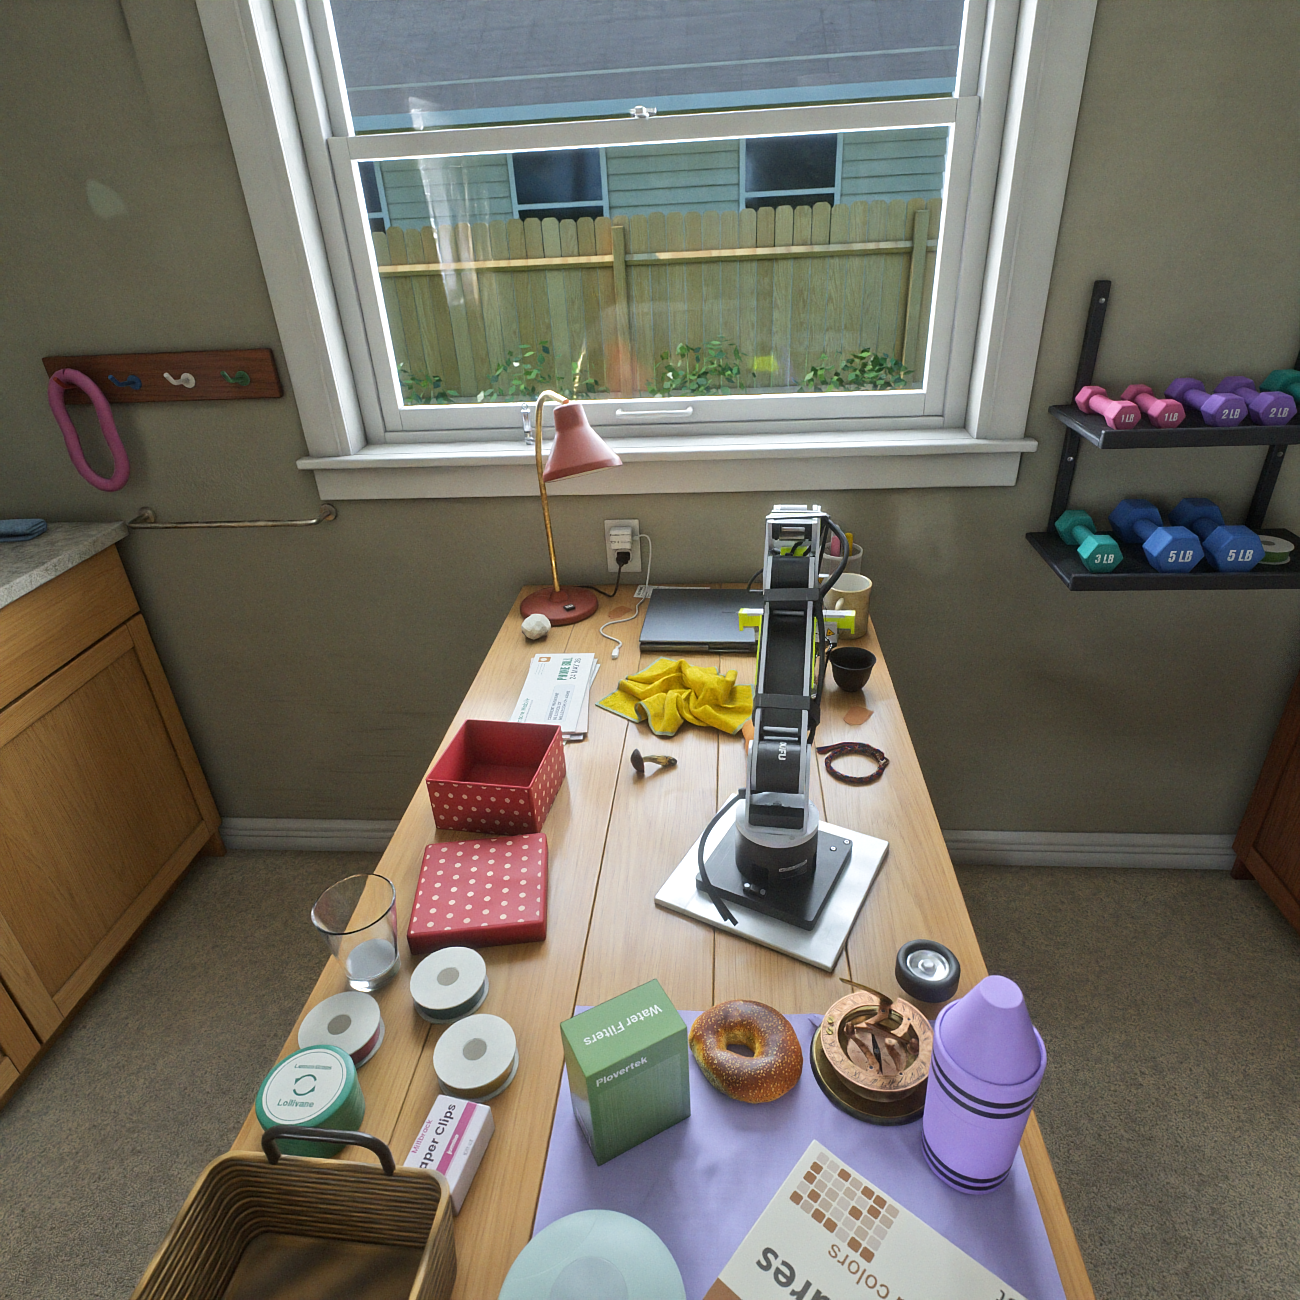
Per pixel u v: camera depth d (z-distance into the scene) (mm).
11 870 1507
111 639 1743
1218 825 1911
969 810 1948
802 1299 569
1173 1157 1392
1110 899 1890
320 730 1990
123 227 1476
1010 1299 563
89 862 1690
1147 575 1361
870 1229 605
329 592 1804
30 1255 1345
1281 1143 1403
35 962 1558
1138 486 1552
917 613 1714
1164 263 1371
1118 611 1676
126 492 1728
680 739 1231
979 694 1795
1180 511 1502
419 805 1125
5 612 1488
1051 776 1883
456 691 1903
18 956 1513
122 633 1774
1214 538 1385
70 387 1573
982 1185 646
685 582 1723
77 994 1649
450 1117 705
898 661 1772
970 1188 650
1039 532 1582
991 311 1431
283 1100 704
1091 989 1685
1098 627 1696
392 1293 614
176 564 1801
